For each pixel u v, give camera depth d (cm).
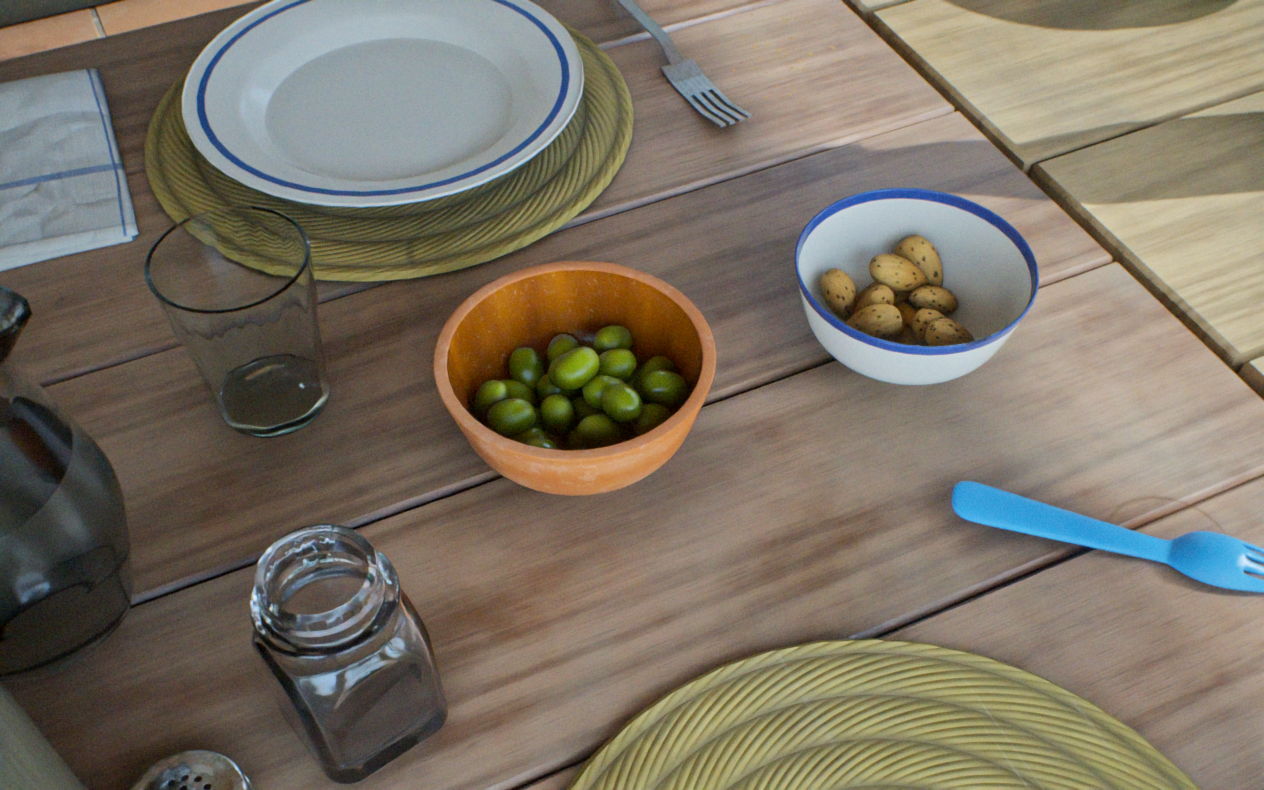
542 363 63.5
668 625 56.0
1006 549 58.4
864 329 63.5
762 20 85.2
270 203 72.8
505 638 55.6
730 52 82.9
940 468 61.4
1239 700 53.6
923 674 53.7
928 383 62.2
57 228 71.8
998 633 55.7
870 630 55.9
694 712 52.7
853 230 66.8
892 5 86.7
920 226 67.1
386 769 51.8
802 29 84.5
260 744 52.5
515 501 60.2
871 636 55.9
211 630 55.9
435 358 57.9
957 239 66.7
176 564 58.1
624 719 53.2
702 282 69.5
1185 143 76.9
